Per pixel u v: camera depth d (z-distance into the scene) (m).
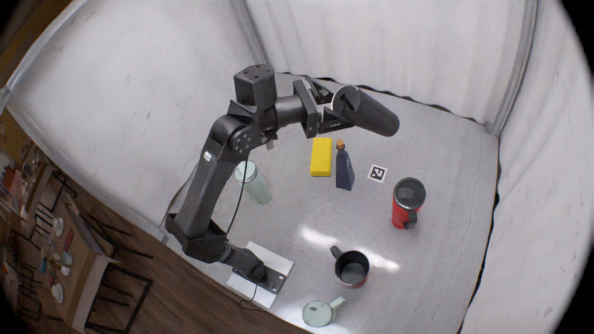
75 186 2.765
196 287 1.763
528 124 0.582
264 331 1.506
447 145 0.974
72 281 1.132
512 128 0.739
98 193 0.745
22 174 2.013
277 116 0.518
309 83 0.542
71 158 0.648
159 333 1.588
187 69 1.021
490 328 0.399
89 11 0.530
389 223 0.885
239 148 0.479
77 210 1.302
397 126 0.667
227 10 1.095
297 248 0.921
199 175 0.494
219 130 0.473
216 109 1.247
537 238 0.365
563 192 0.281
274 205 1.029
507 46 0.614
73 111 0.623
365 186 0.980
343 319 0.751
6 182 3.989
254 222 1.010
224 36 1.131
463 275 0.704
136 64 0.799
